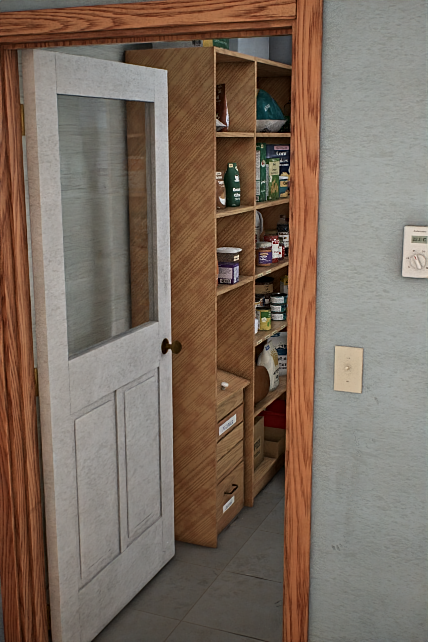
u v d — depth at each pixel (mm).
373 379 2018
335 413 2075
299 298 2034
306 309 2033
